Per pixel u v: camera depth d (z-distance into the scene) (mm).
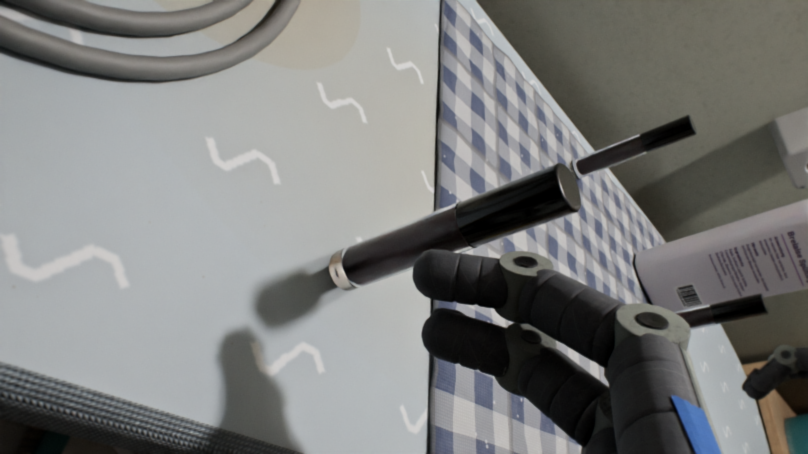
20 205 138
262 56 222
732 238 469
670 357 116
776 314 898
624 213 545
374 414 209
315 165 226
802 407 1232
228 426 162
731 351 755
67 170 150
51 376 132
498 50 421
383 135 271
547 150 435
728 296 488
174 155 177
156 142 173
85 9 161
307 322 197
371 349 218
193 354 161
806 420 997
